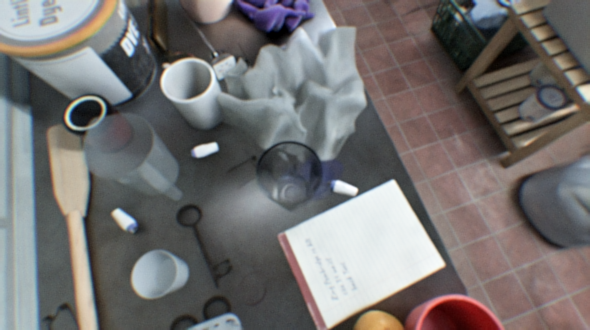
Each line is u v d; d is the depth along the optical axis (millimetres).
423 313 368
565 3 1024
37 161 536
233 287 465
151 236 491
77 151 530
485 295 1259
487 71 1664
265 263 478
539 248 1330
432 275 474
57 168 519
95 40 443
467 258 1313
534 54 1708
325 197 517
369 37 1741
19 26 425
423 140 1511
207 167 535
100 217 502
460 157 1480
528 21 1109
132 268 474
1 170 471
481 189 1423
